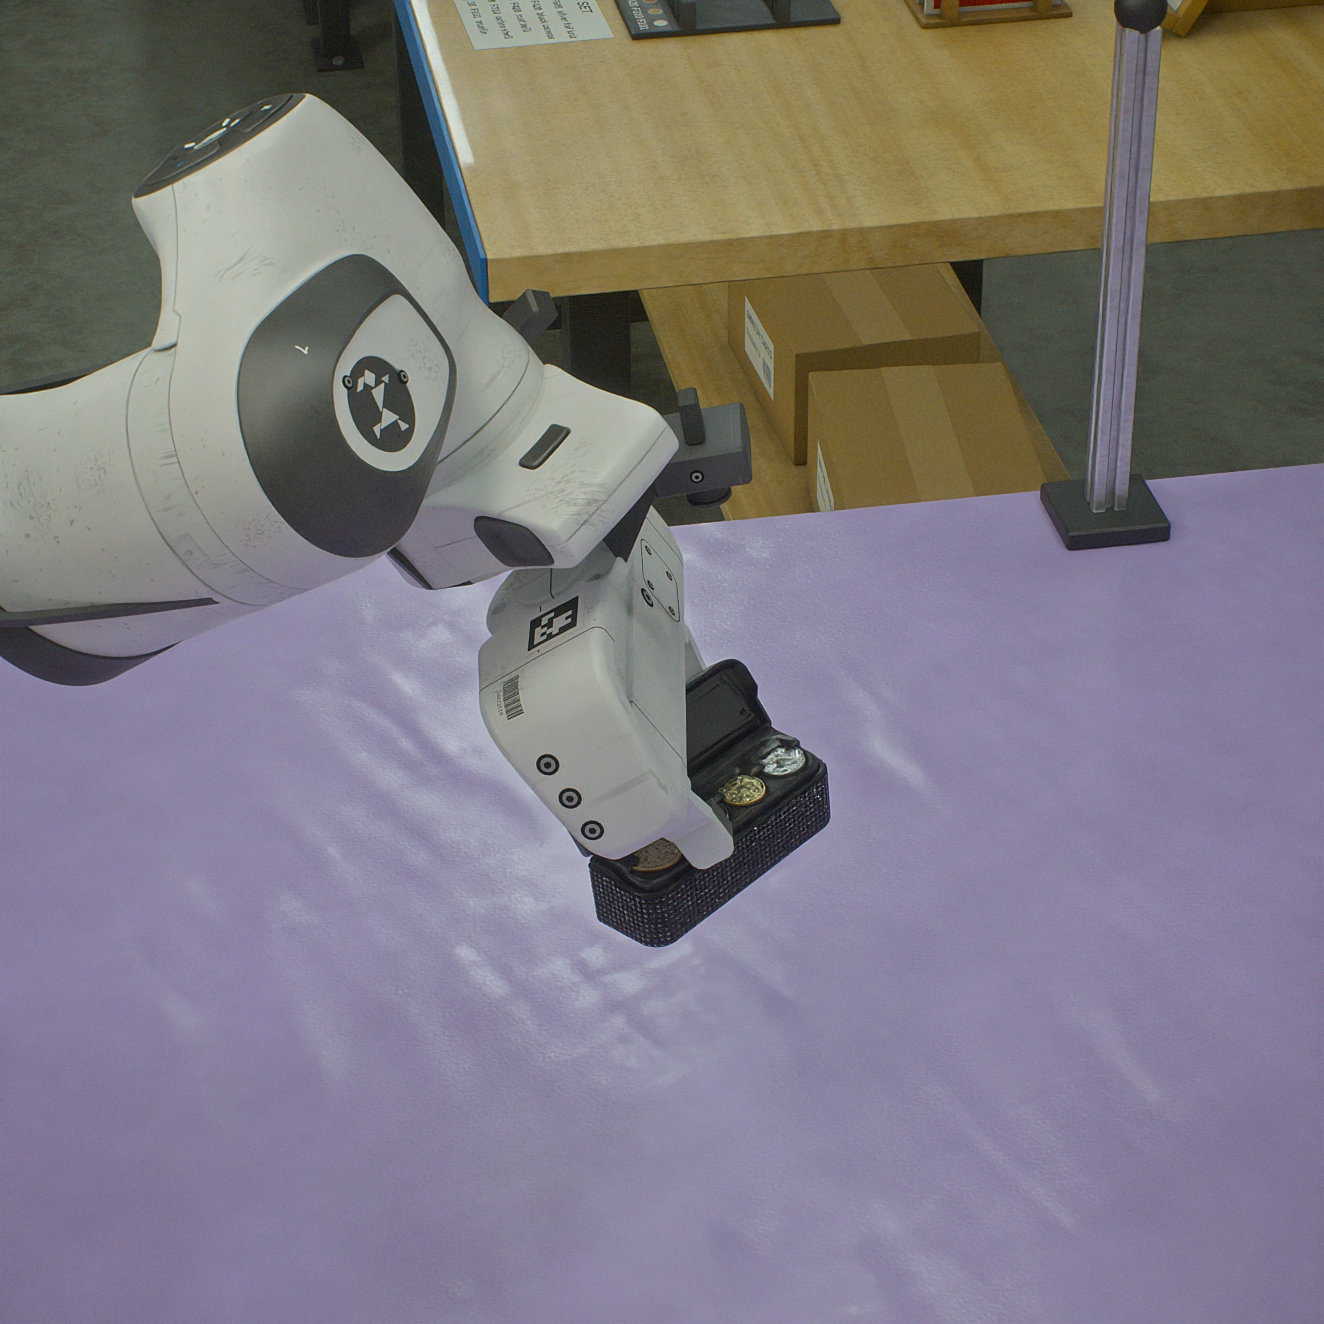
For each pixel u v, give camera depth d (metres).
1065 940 1.560
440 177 3.348
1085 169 2.143
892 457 2.891
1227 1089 1.469
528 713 1.157
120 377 1.095
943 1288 1.365
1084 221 2.103
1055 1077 1.477
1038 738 1.703
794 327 3.102
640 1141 1.444
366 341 1.080
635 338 3.822
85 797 1.668
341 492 1.064
